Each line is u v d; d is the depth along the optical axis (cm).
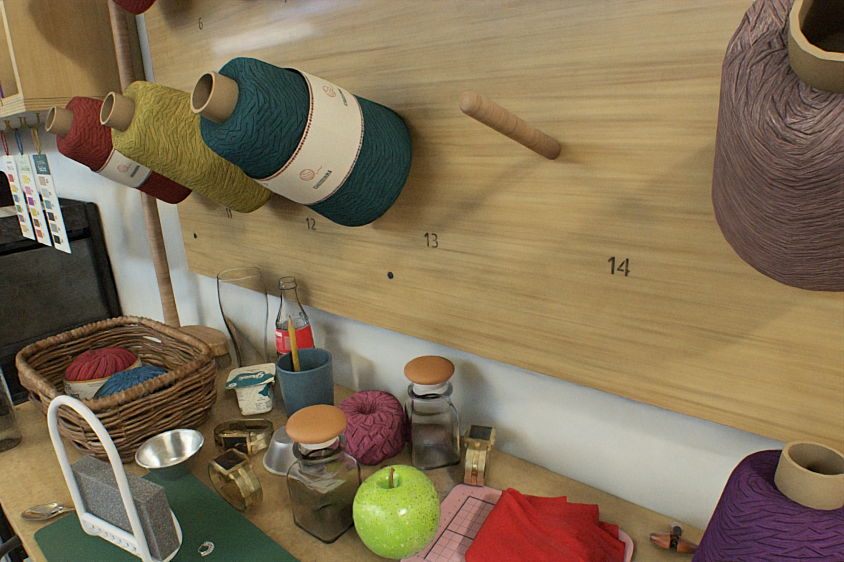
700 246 37.5
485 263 50.3
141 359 82.0
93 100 64.4
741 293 36.6
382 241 58.5
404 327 60.1
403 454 59.8
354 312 65.1
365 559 45.5
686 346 40.2
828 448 28.0
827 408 34.9
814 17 17.1
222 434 60.0
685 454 45.7
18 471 58.9
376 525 42.4
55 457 61.5
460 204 50.3
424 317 57.6
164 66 78.5
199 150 54.4
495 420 59.1
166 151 52.7
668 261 39.3
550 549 42.6
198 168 55.5
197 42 71.0
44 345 72.1
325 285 67.4
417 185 53.0
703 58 34.0
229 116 39.5
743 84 18.3
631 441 48.8
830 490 25.9
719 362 38.9
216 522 50.0
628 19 36.3
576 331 46.0
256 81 38.4
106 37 83.1
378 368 69.9
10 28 72.7
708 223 36.8
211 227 82.3
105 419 56.0
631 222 40.3
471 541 46.4
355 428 56.4
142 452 57.1
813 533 24.9
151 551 43.9
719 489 44.5
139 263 113.6
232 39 65.8
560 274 45.5
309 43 57.2
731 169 22.8
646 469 48.6
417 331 58.9
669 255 39.1
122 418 57.2
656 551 44.4
